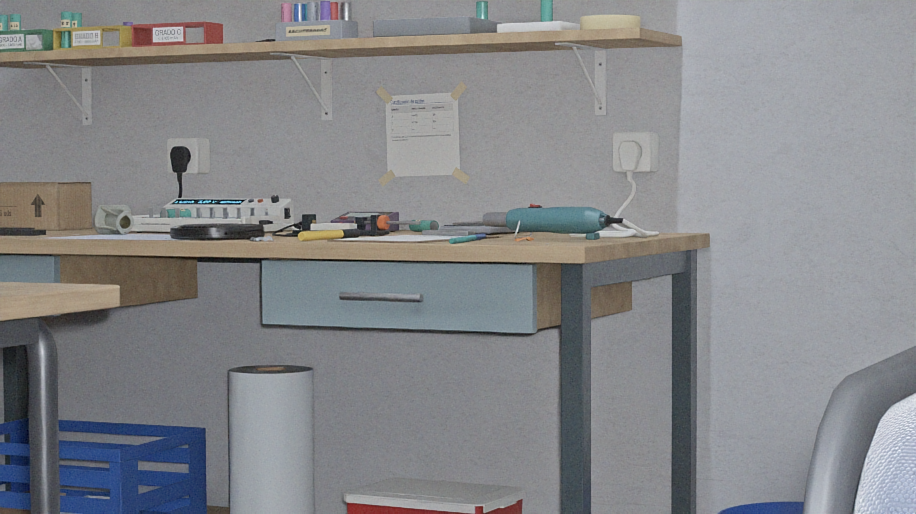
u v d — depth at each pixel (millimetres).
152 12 3695
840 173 3134
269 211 3371
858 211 3124
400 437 3505
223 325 3658
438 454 3473
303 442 3282
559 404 3367
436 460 3476
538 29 3122
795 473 3190
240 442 3269
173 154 3617
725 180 3219
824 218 3149
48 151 3816
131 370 3754
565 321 2744
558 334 3362
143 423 3747
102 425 3595
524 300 2750
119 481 3239
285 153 3582
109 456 3245
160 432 3547
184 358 3699
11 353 3807
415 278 2824
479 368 3430
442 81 3436
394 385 3506
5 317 1666
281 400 3252
